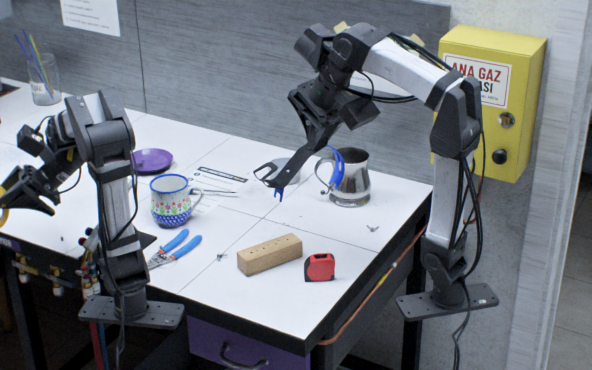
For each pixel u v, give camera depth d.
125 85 2.532
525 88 1.810
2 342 2.854
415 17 1.981
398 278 2.145
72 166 1.798
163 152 2.290
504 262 2.175
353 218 2.031
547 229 2.059
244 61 2.278
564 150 1.950
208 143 2.372
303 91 1.714
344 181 2.044
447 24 1.950
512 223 2.114
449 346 2.385
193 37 2.327
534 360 2.261
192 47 2.344
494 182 2.088
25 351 2.332
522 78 1.804
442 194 1.611
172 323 1.680
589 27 1.812
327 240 1.950
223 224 2.011
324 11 2.092
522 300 2.183
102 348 1.954
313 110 1.699
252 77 2.289
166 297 1.792
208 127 2.444
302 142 2.302
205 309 1.747
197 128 2.454
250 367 1.788
